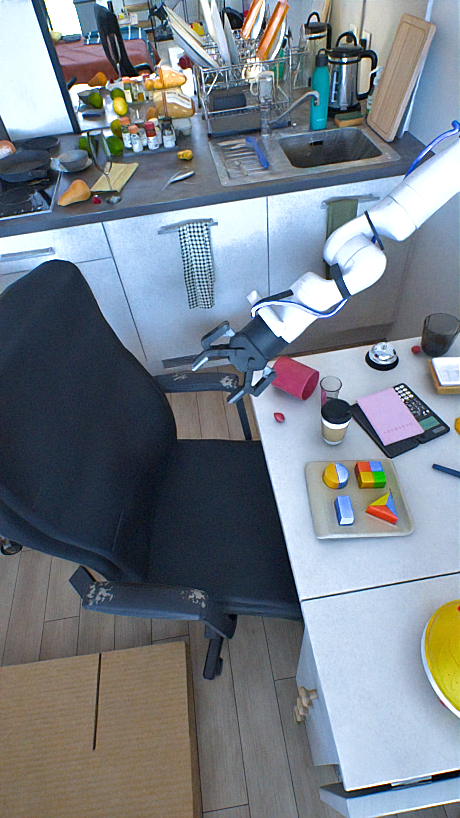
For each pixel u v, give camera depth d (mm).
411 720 660
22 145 1962
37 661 1430
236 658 1385
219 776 1204
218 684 1344
